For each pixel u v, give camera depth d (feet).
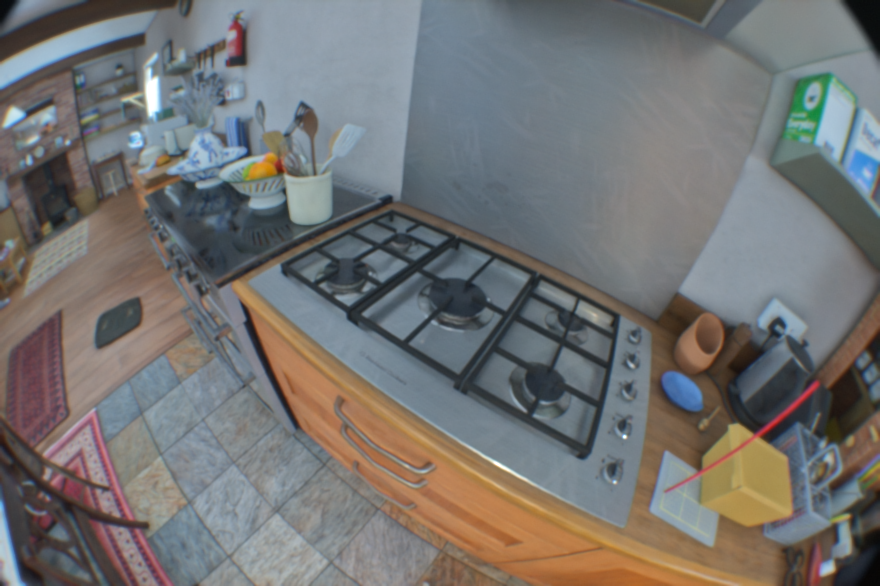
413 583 2.658
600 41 1.411
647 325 2.206
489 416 1.453
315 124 2.177
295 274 2.003
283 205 2.848
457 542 2.627
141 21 4.221
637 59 1.341
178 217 2.529
